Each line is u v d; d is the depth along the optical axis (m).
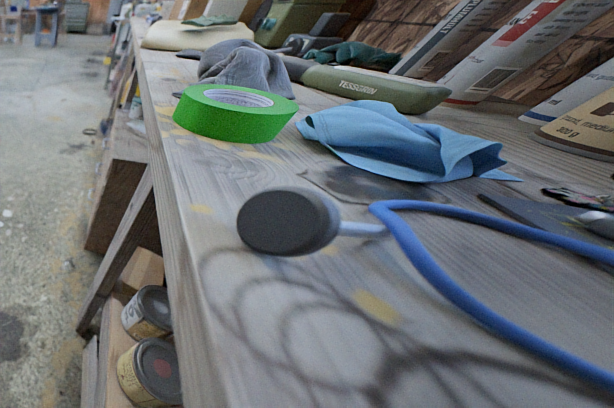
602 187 0.213
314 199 0.128
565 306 0.130
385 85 0.356
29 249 1.326
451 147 0.207
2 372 0.890
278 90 0.376
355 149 0.264
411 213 0.187
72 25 8.930
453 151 0.203
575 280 0.142
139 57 0.738
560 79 0.360
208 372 0.115
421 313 0.127
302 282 0.141
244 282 0.141
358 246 0.162
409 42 0.556
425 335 0.119
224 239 0.167
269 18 0.792
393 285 0.140
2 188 1.752
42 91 3.582
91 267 1.237
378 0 0.647
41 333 0.993
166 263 0.191
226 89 0.320
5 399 0.830
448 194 0.205
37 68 4.760
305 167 0.238
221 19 0.748
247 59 0.352
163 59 0.659
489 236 0.169
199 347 0.126
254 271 0.147
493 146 0.199
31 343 0.964
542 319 0.125
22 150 2.190
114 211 1.062
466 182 0.218
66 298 1.109
